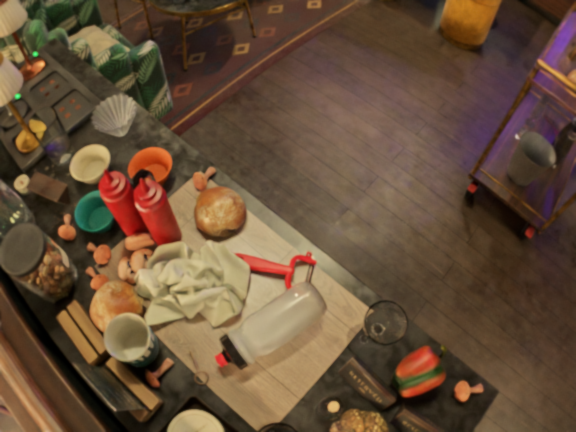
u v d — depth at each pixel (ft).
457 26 7.786
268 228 2.757
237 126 6.909
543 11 9.201
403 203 6.327
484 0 6.959
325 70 7.600
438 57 7.972
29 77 3.321
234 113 7.040
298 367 2.355
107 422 2.319
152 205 2.194
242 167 6.534
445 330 5.434
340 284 2.604
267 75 7.489
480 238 6.092
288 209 6.218
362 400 2.279
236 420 2.209
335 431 2.137
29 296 2.475
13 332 2.164
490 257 5.950
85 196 2.679
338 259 5.880
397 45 8.066
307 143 6.784
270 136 6.828
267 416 2.218
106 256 2.566
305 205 6.257
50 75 3.371
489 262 5.912
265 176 6.469
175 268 2.411
